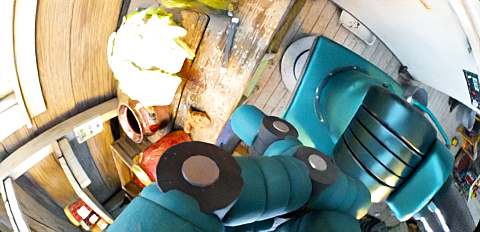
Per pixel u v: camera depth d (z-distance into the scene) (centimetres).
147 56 21.7
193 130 39.2
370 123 12.5
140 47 20.3
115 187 78.3
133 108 31.8
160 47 21.9
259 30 24.7
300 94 33.5
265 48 25.9
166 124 39.4
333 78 27.4
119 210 74.0
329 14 79.5
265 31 24.4
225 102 32.6
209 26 27.4
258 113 7.9
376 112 11.9
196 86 33.6
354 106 19.7
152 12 19.8
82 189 21.9
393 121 9.7
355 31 76.2
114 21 32.8
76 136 29.4
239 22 25.2
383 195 10.3
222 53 28.7
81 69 30.2
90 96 38.6
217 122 35.3
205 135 38.3
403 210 7.2
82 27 23.2
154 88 26.0
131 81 22.8
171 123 41.5
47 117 21.5
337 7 75.4
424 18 16.5
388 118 10.3
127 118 35.1
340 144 17.2
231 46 27.6
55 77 21.2
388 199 10.2
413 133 7.7
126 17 22.4
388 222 113.2
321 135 35.1
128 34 19.8
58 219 21.5
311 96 32.7
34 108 15.1
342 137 17.7
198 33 28.7
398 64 68.6
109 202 69.6
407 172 8.4
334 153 17.7
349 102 20.7
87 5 20.4
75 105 33.3
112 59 22.2
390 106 10.1
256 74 94.9
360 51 80.3
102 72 39.6
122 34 19.9
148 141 49.5
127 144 43.5
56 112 25.1
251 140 7.4
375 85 13.2
